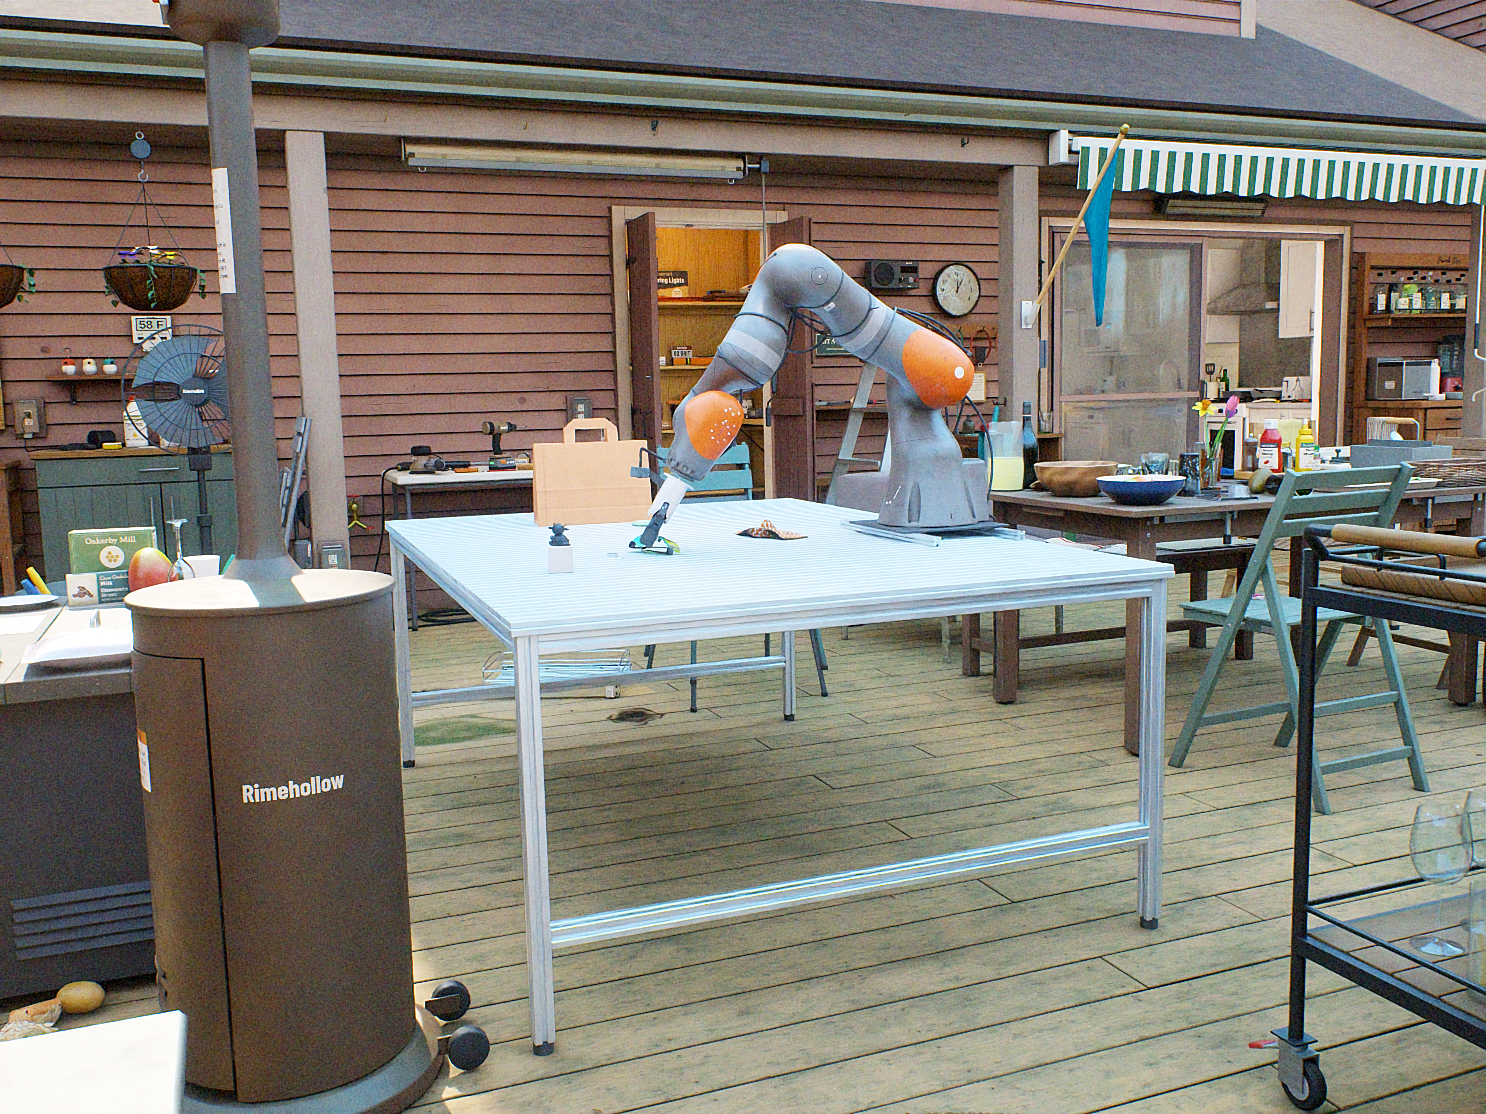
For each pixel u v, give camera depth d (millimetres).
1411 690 4525
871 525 3121
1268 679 4742
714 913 2252
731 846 3141
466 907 2805
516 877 2970
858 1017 2273
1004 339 6267
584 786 3650
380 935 1997
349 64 4835
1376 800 3367
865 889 2355
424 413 6691
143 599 1895
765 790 3573
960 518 3056
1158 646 2544
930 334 2998
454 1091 2061
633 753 3972
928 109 5755
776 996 2358
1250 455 4371
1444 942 1896
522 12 5629
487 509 6864
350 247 6459
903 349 2974
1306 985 2353
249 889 1875
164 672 1850
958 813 3344
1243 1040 2162
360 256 6490
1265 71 7224
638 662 5309
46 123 4699
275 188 6313
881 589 2300
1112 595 2482
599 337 6985
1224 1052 2125
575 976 2459
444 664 5360
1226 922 2632
